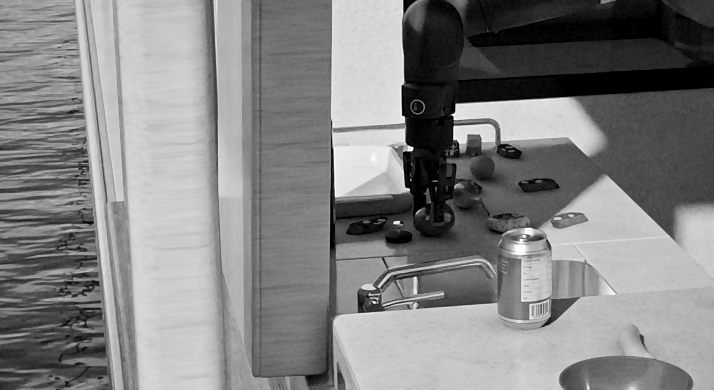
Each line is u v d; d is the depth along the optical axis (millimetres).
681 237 3776
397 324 2351
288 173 2338
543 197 3188
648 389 2045
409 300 2585
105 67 4799
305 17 2284
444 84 2919
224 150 2701
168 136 2022
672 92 3682
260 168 2331
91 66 6930
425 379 2180
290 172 2338
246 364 2764
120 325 2939
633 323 2339
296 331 2401
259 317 2388
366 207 3093
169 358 2096
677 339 2285
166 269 2065
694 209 3762
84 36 7412
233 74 2527
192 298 2079
